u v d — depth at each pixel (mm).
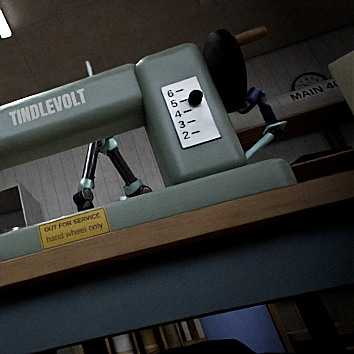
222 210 446
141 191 1309
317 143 3847
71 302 491
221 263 467
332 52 4078
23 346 489
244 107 1371
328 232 453
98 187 4198
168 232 451
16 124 625
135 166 4176
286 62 4151
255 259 461
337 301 3435
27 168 4455
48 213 4237
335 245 448
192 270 472
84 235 497
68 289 497
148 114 583
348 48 4055
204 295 461
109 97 602
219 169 522
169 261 480
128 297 478
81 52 3566
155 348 3424
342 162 3527
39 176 4391
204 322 2881
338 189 427
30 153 647
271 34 3964
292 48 4182
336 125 3767
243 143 3785
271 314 3062
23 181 4417
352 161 3562
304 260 450
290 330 3443
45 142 627
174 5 3311
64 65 3675
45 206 4268
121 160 1344
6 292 515
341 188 427
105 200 4138
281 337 3005
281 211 432
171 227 452
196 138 536
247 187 472
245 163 524
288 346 2980
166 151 551
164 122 558
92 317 481
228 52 561
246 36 619
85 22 3254
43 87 3905
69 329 482
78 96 615
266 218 434
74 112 608
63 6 3059
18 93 3908
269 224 464
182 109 553
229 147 526
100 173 4240
